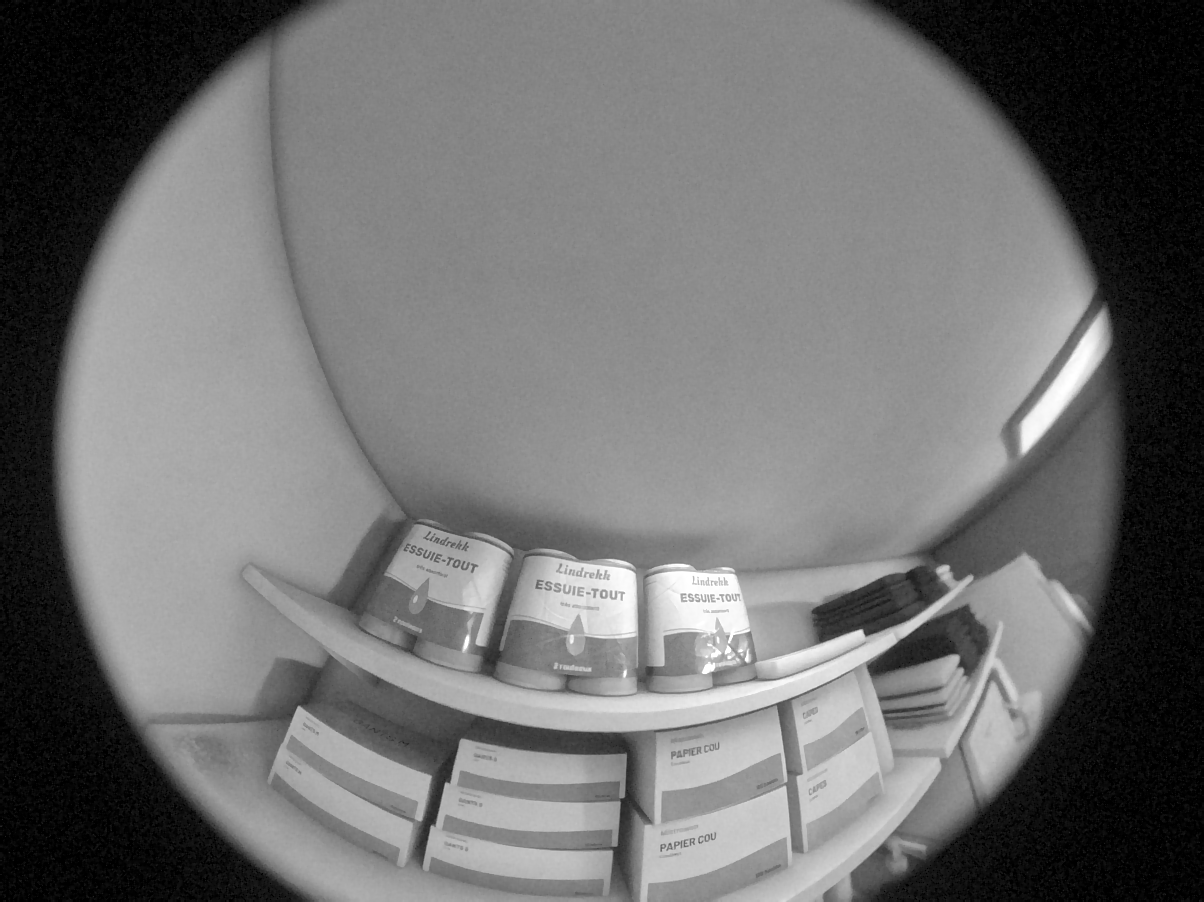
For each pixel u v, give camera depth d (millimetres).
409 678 129
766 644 424
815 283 139
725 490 347
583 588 330
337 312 185
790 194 94
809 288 144
